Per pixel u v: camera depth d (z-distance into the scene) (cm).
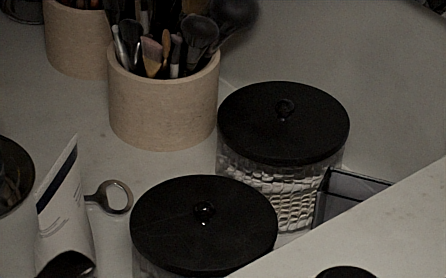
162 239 82.1
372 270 74.3
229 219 83.9
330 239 76.4
